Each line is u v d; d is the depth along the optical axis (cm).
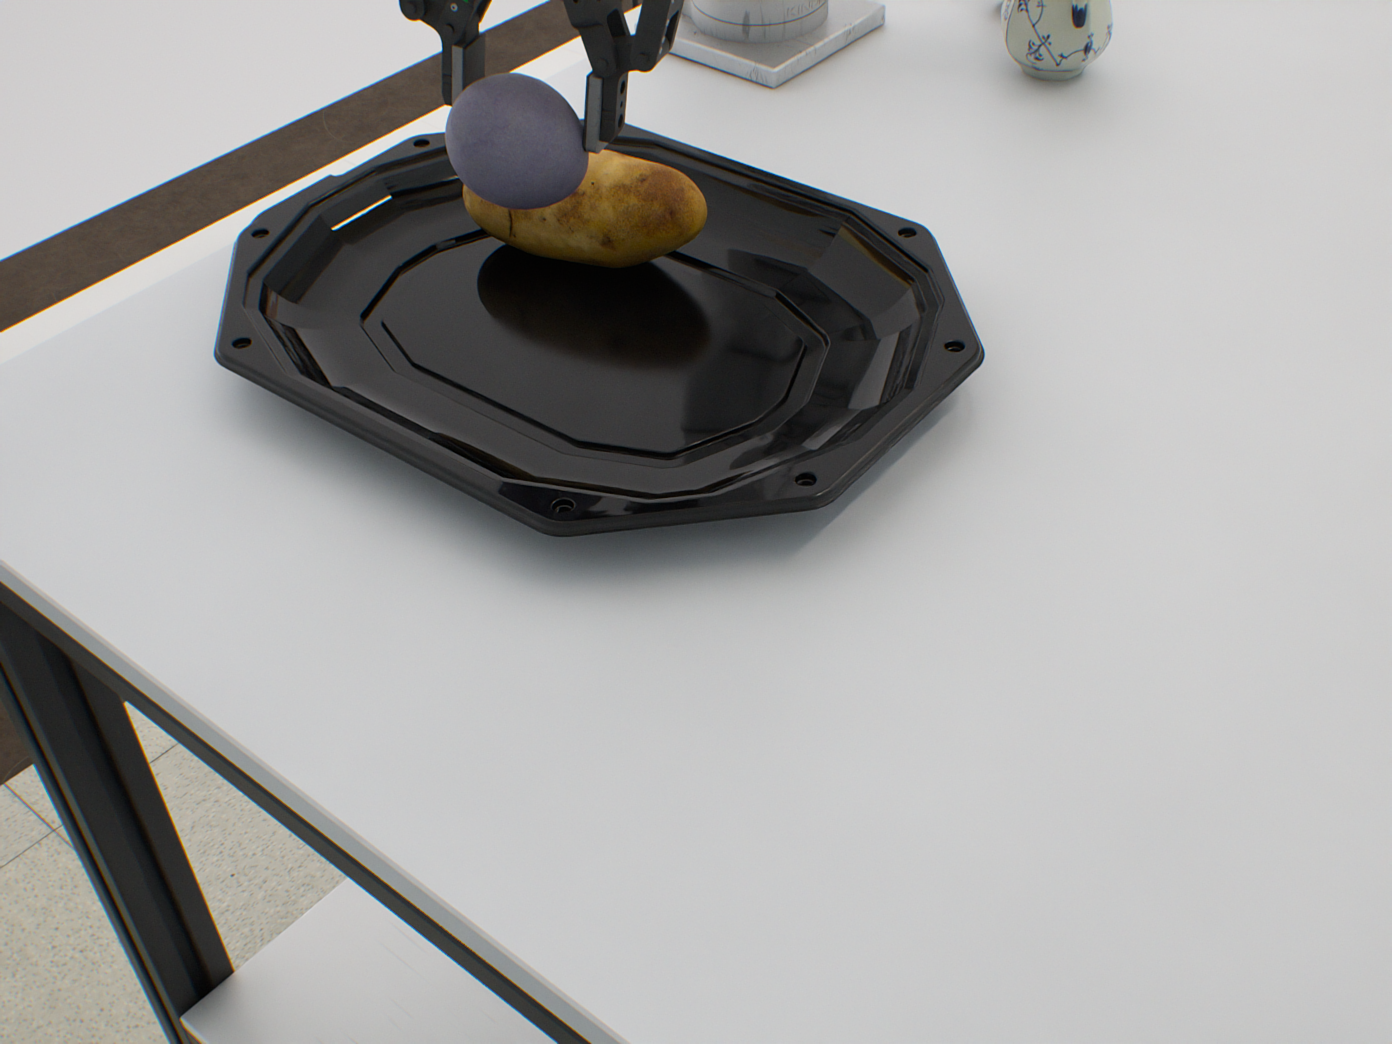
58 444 78.0
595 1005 53.6
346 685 65.1
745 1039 52.4
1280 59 103.1
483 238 90.6
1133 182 92.3
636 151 92.3
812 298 83.8
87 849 98.9
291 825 67.3
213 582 70.1
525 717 63.4
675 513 67.7
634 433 76.2
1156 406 76.6
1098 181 92.6
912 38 107.7
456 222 91.2
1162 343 80.4
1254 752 60.4
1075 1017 52.5
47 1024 134.7
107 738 92.4
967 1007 52.9
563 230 83.6
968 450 74.7
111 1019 134.8
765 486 68.6
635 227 82.4
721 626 66.7
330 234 88.6
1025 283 85.0
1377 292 82.9
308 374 78.4
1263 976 53.3
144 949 102.9
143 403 80.3
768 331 82.1
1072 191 91.8
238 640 67.3
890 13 110.8
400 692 64.7
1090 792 59.4
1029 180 93.0
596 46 69.7
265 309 82.3
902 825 58.6
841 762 61.0
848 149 96.7
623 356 81.0
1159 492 71.9
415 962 110.1
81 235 233.1
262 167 246.2
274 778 62.0
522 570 69.8
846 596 67.7
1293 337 80.3
